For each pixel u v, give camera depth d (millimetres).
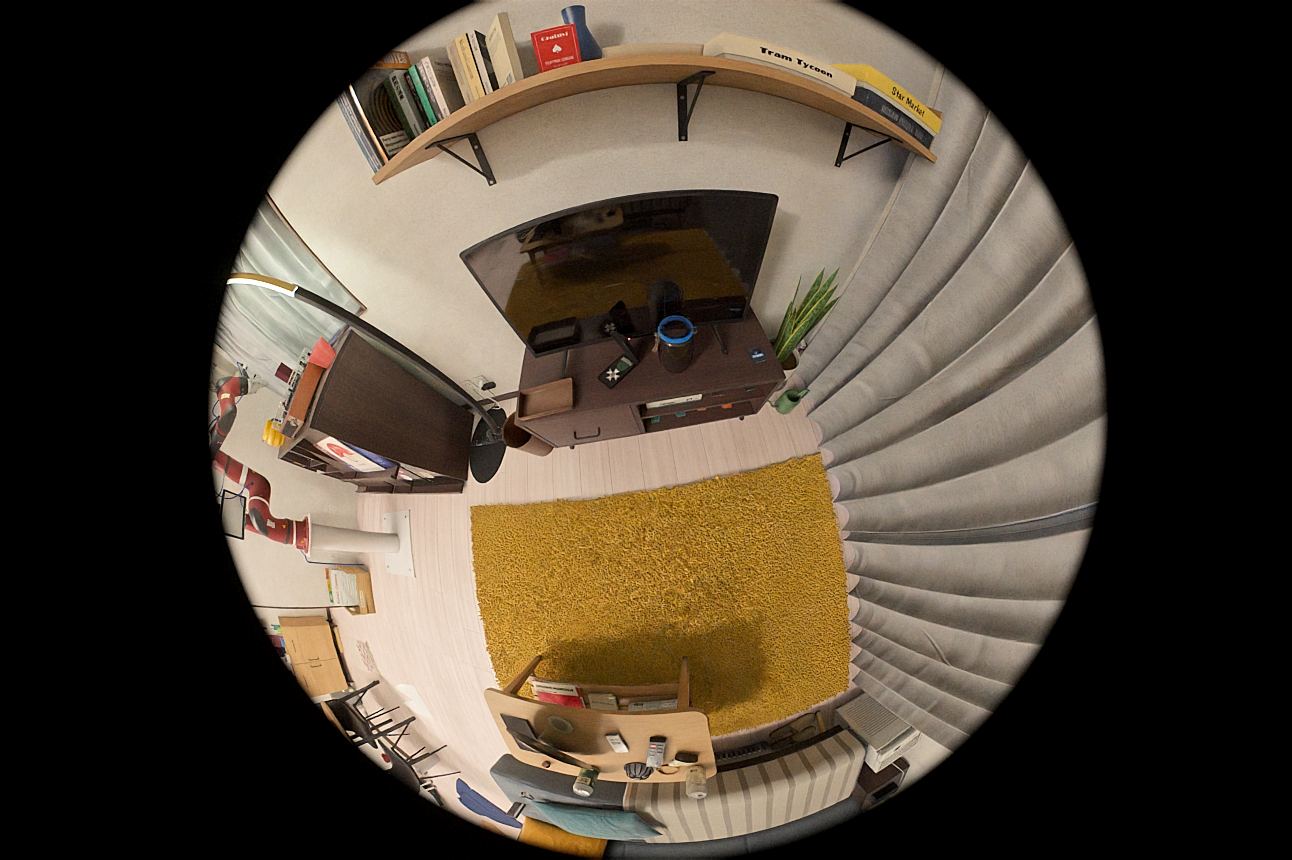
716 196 344
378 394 542
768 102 205
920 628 285
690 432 1080
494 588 791
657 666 652
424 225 319
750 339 760
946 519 325
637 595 801
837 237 560
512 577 829
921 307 384
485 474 1041
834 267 689
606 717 322
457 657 590
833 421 924
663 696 496
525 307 525
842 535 818
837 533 813
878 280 508
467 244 434
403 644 530
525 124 215
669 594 789
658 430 970
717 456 1026
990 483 201
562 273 465
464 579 812
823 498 888
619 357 742
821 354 935
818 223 522
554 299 528
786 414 1077
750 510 901
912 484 463
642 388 707
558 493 999
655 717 324
